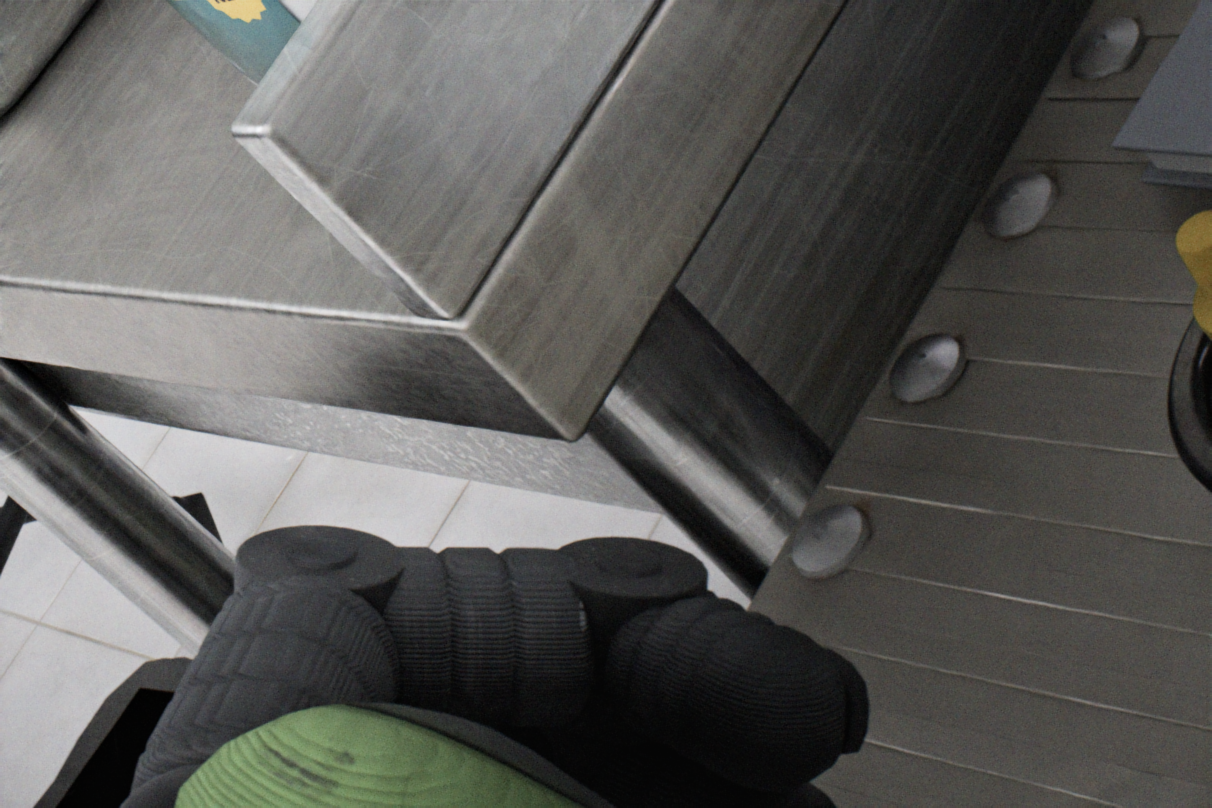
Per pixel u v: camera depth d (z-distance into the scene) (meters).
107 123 0.727
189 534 1.024
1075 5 0.739
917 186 0.707
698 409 0.605
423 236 0.541
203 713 0.218
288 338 0.610
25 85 0.774
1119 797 0.450
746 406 0.612
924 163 0.709
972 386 0.540
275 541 0.253
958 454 0.530
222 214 0.647
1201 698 0.452
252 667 0.225
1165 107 0.537
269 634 0.232
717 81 0.581
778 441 0.616
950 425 0.536
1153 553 0.480
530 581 0.247
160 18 0.750
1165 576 0.475
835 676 0.235
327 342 0.597
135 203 0.683
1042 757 0.466
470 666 0.244
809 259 0.688
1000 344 0.541
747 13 0.585
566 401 0.558
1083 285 0.537
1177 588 0.471
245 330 0.623
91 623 2.262
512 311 0.552
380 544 0.253
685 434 0.606
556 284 0.558
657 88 0.572
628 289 0.567
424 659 0.244
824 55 0.692
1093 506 0.496
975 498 0.518
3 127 0.774
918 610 0.510
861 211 0.697
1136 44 0.573
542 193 0.558
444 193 0.544
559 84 0.559
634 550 0.252
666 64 0.574
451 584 0.247
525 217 0.556
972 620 0.499
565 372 0.558
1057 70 0.588
